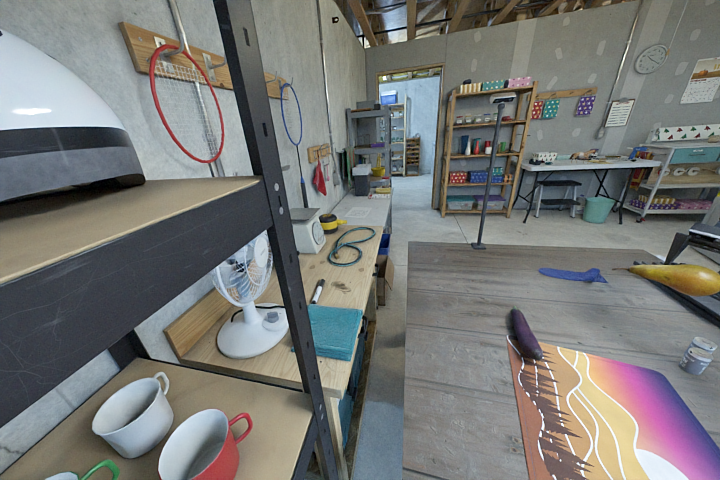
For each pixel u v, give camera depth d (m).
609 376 0.604
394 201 4.510
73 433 0.408
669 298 0.828
